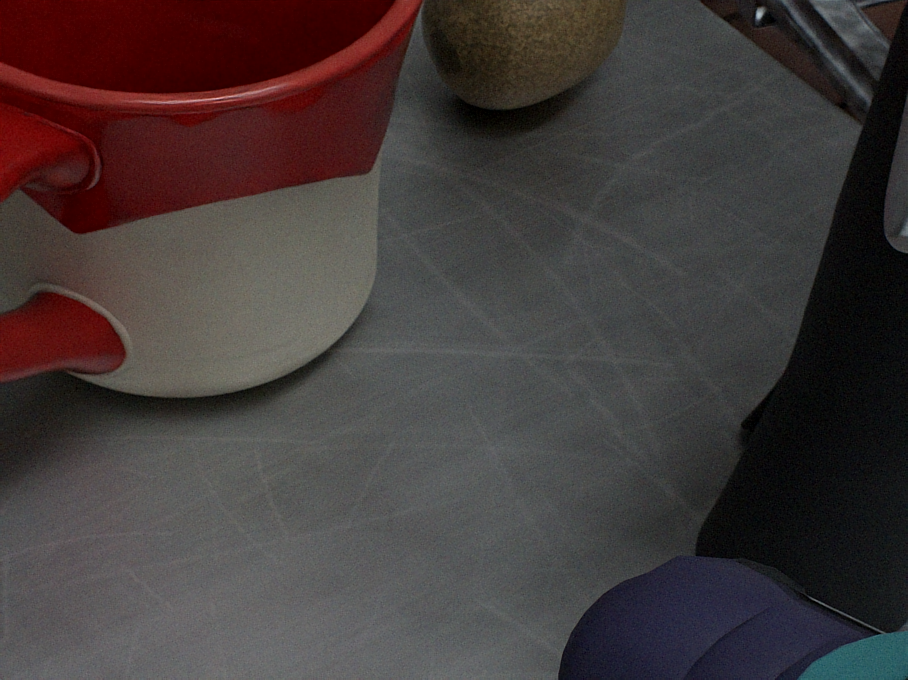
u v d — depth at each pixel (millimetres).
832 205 450
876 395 326
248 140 326
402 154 452
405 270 427
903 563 352
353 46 326
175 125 318
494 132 460
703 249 437
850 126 469
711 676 94
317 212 359
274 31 399
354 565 373
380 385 404
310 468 388
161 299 362
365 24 373
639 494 389
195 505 380
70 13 391
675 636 97
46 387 398
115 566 369
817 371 332
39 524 375
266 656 358
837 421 335
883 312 311
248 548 374
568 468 392
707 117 468
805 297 429
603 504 387
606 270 431
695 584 100
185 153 326
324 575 371
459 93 453
